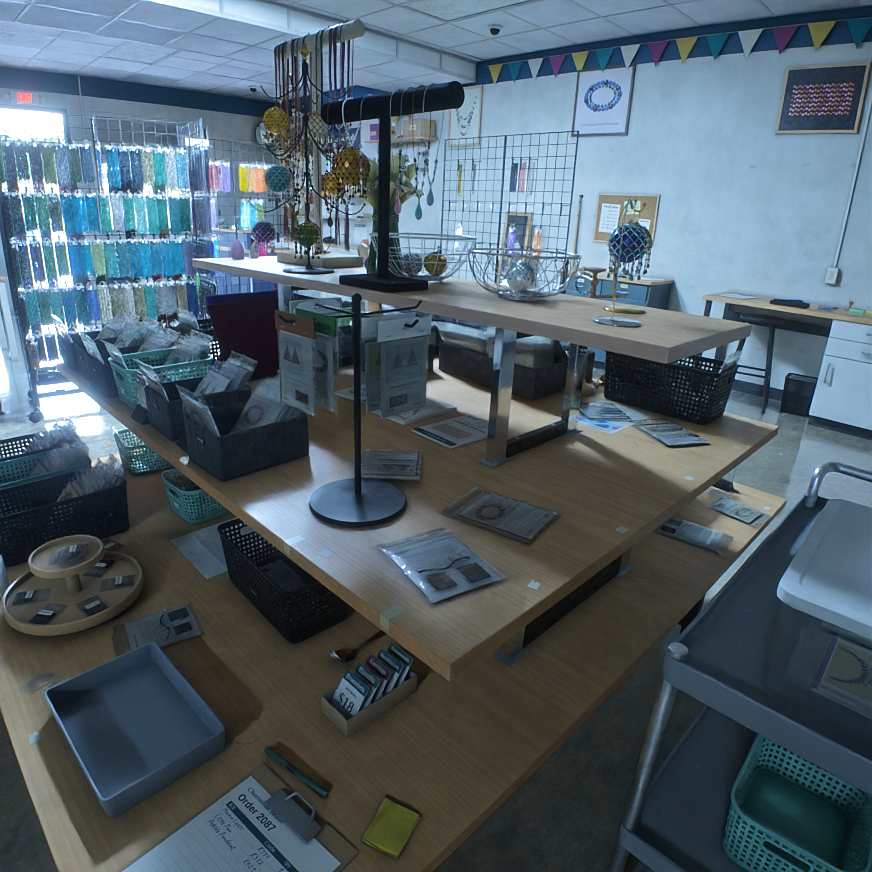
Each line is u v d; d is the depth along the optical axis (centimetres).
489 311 111.8
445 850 82.6
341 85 169.4
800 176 444.1
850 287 437.7
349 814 87.0
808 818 87.8
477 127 652.7
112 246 389.9
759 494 200.6
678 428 148.4
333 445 130.4
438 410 154.3
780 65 434.1
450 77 624.2
